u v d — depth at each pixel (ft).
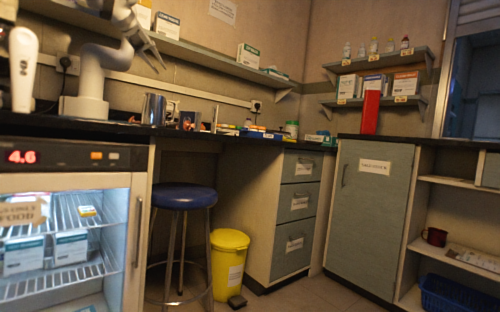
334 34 6.419
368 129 4.688
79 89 2.801
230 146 5.095
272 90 6.336
